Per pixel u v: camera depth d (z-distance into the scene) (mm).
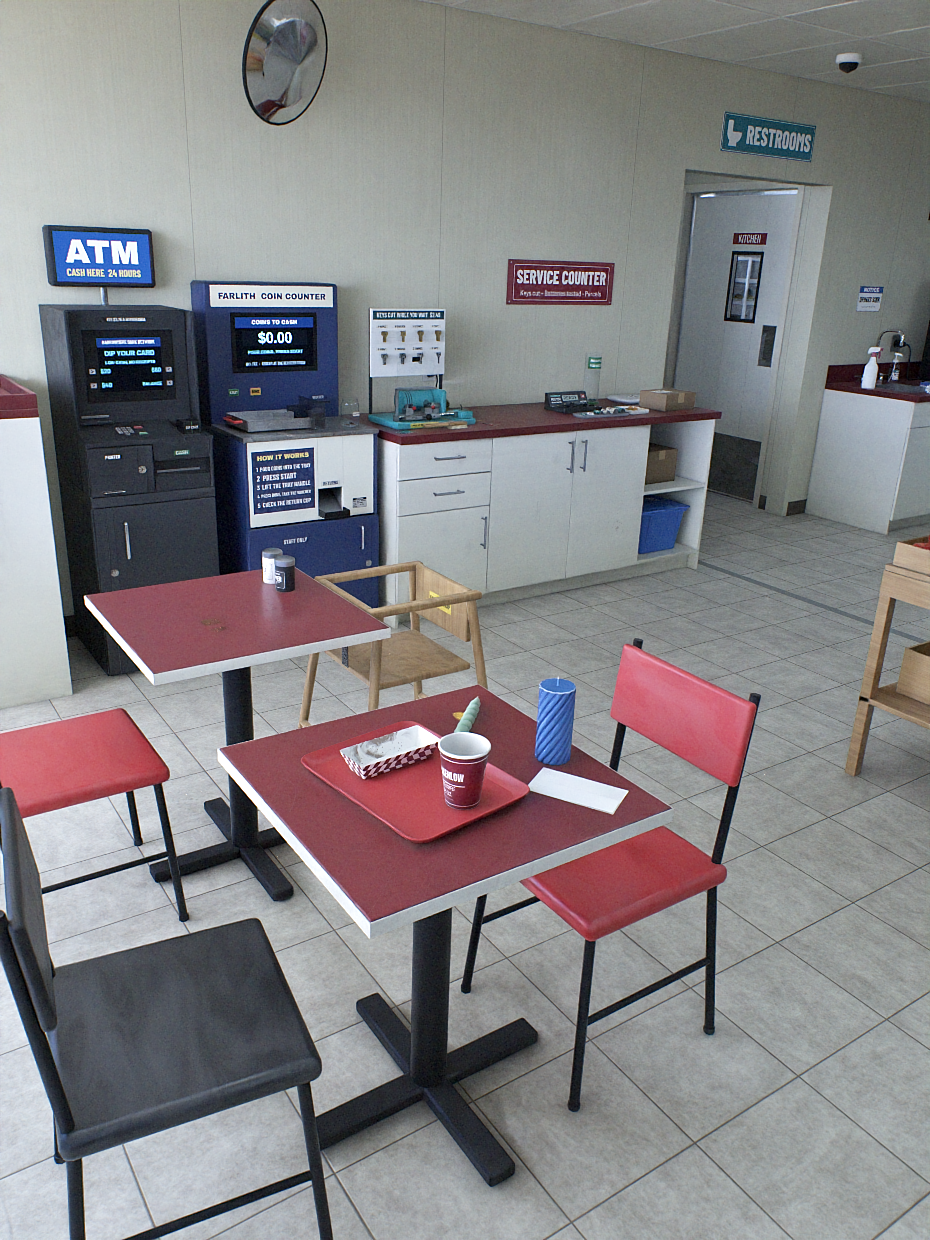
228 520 4184
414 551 4410
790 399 6587
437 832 1586
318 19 3767
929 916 2630
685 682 2059
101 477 3598
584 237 5137
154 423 3805
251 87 3674
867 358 6795
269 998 1635
